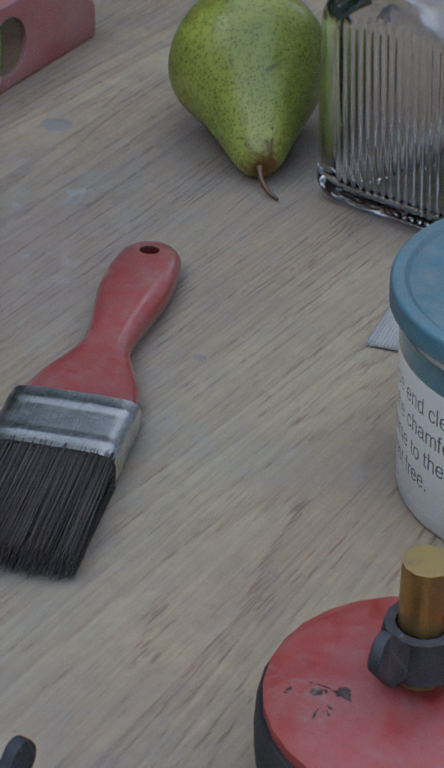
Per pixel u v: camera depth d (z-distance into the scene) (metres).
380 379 0.791
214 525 0.709
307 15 0.933
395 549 0.699
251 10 0.919
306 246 0.881
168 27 1.083
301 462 0.743
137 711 0.628
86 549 0.687
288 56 0.921
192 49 0.925
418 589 0.559
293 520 0.713
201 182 0.931
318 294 0.846
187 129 0.978
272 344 0.812
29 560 0.679
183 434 0.757
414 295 0.681
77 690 0.636
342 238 0.887
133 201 0.914
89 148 0.959
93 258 0.869
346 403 0.776
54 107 0.996
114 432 0.731
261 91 0.918
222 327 0.822
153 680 0.640
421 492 0.703
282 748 0.572
